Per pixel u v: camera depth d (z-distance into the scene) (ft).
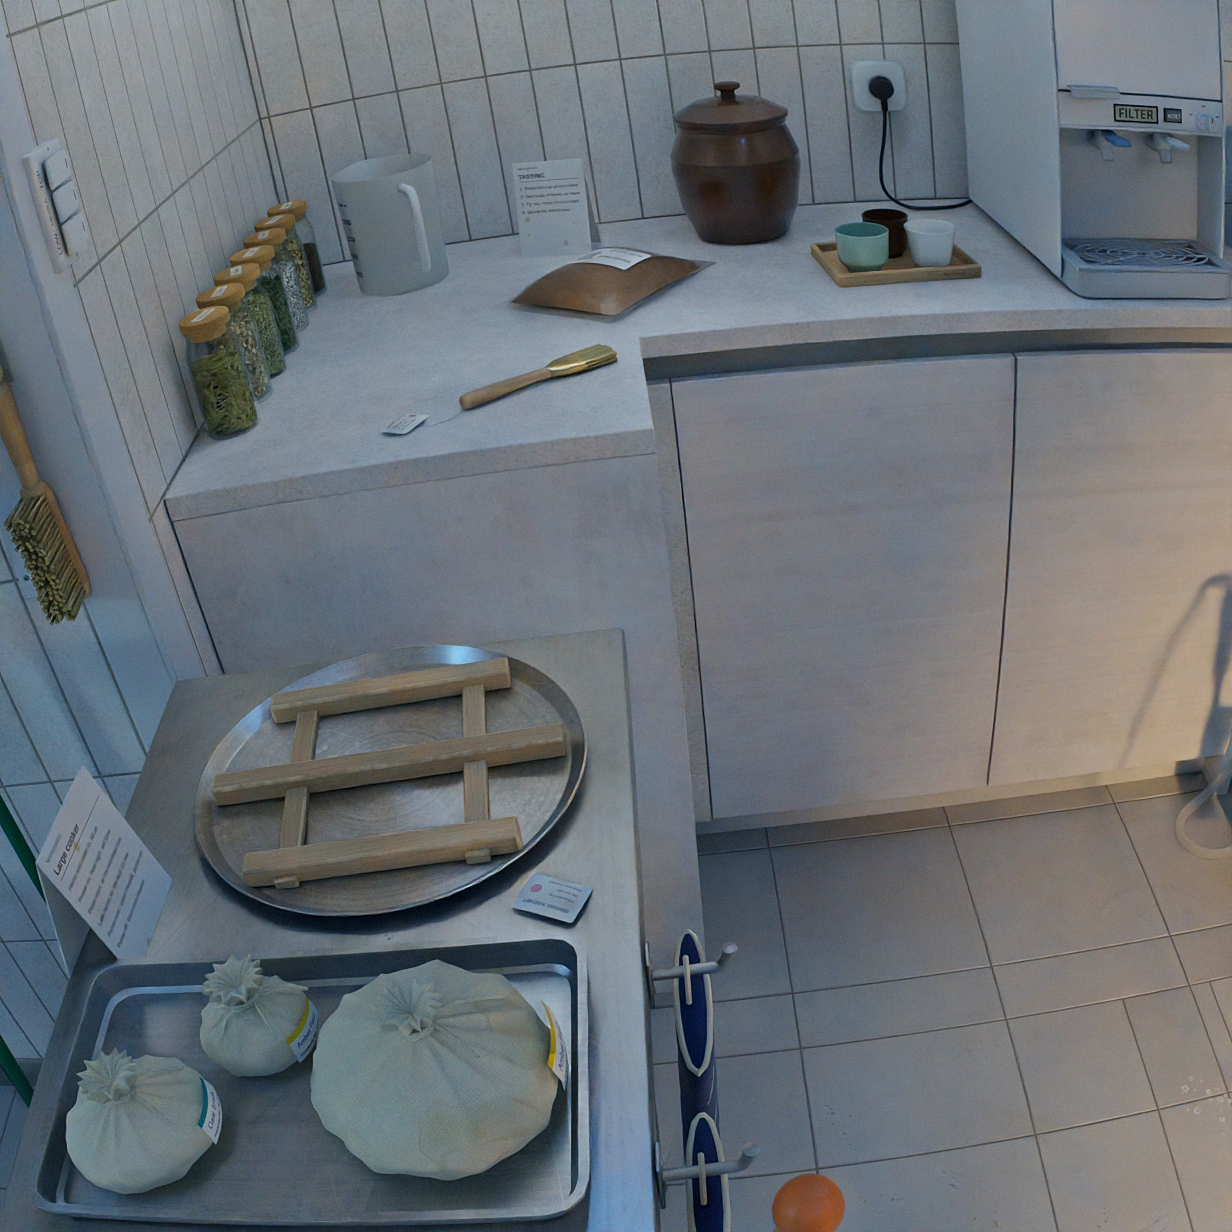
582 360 4.396
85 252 3.578
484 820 2.935
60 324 3.343
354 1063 2.263
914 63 5.310
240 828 3.136
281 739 3.404
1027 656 5.532
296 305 5.260
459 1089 2.195
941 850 6.182
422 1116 2.168
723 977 5.796
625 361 4.453
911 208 5.633
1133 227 4.650
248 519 4.222
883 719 5.788
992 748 5.893
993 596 5.330
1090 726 5.789
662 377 4.911
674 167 5.316
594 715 3.282
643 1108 2.314
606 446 4.029
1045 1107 4.868
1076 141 4.429
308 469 4.136
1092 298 4.506
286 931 2.832
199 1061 2.551
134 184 3.990
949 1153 4.802
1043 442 4.831
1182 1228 4.218
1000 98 4.746
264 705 3.494
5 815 4.270
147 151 4.114
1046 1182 4.580
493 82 5.499
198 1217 2.146
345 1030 2.349
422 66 5.444
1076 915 5.667
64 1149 2.371
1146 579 5.232
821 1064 5.303
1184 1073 4.811
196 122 4.665
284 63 5.417
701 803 6.143
